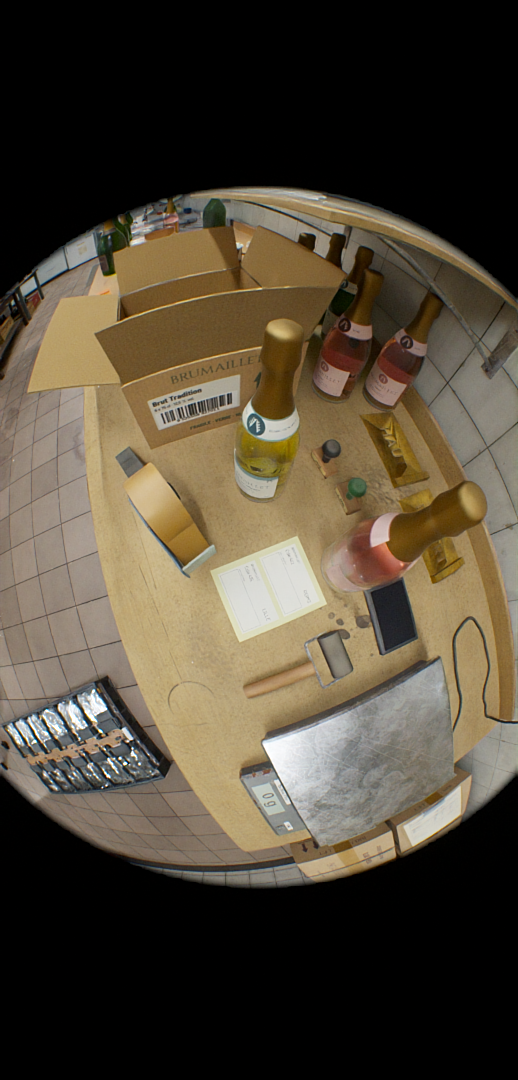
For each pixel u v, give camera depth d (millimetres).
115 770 864
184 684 429
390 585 470
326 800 319
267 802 335
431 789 314
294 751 344
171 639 446
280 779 330
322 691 438
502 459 386
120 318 399
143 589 461
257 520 499
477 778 452
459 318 196
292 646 454
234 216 732
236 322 284
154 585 464
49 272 1850
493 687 440
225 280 473
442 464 534
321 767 337
